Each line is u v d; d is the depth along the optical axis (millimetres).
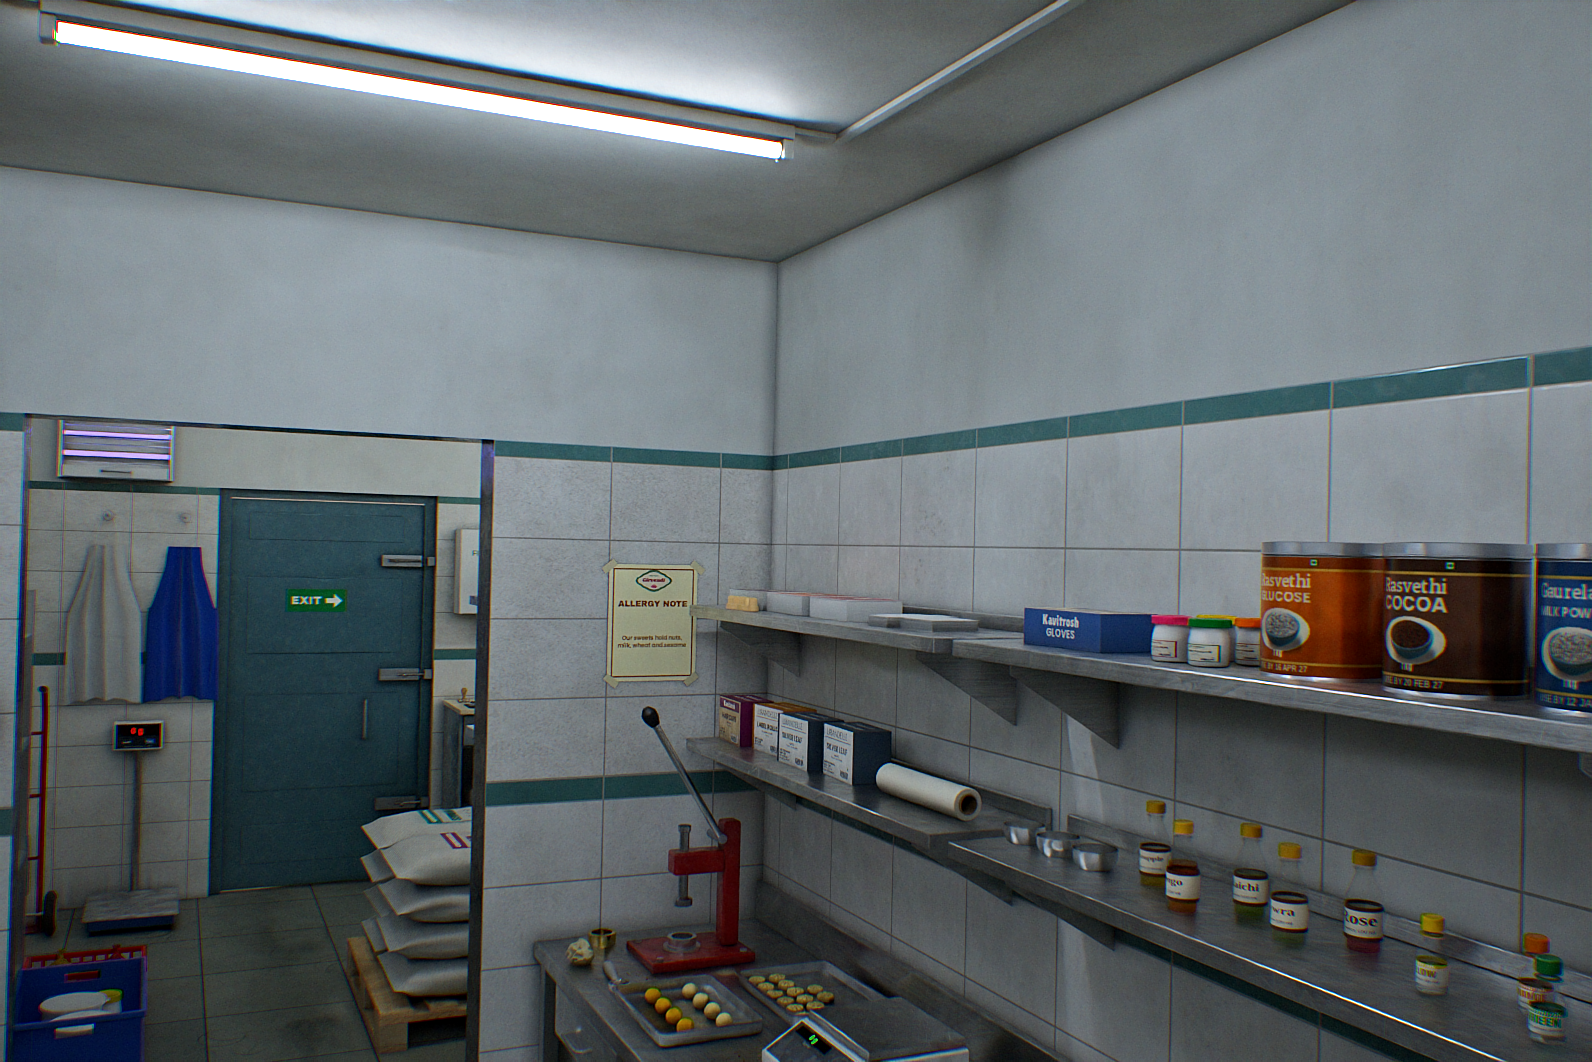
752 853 3535
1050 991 2388
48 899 6006
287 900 6738
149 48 1965
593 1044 2815
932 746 2779
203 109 2398
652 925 3415
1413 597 1464
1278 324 1934
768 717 3142
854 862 3080
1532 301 1571
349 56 2076
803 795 2739
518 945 3267
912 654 2864
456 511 7294
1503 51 1615
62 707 6481
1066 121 2352
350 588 7119
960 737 2681
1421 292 1712
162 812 6670
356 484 7069
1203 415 2070
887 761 2773
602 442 3359
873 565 3034
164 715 6674
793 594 2999
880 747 2767
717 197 2915
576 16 1937
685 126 2348
